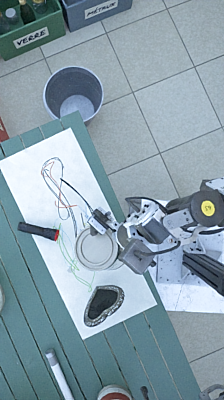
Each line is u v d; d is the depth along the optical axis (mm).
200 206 445
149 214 436
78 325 797
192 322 1503
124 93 1552
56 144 817
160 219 428
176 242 435
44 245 806
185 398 788
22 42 1459
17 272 803
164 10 1569
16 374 792
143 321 797
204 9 1569
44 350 795
